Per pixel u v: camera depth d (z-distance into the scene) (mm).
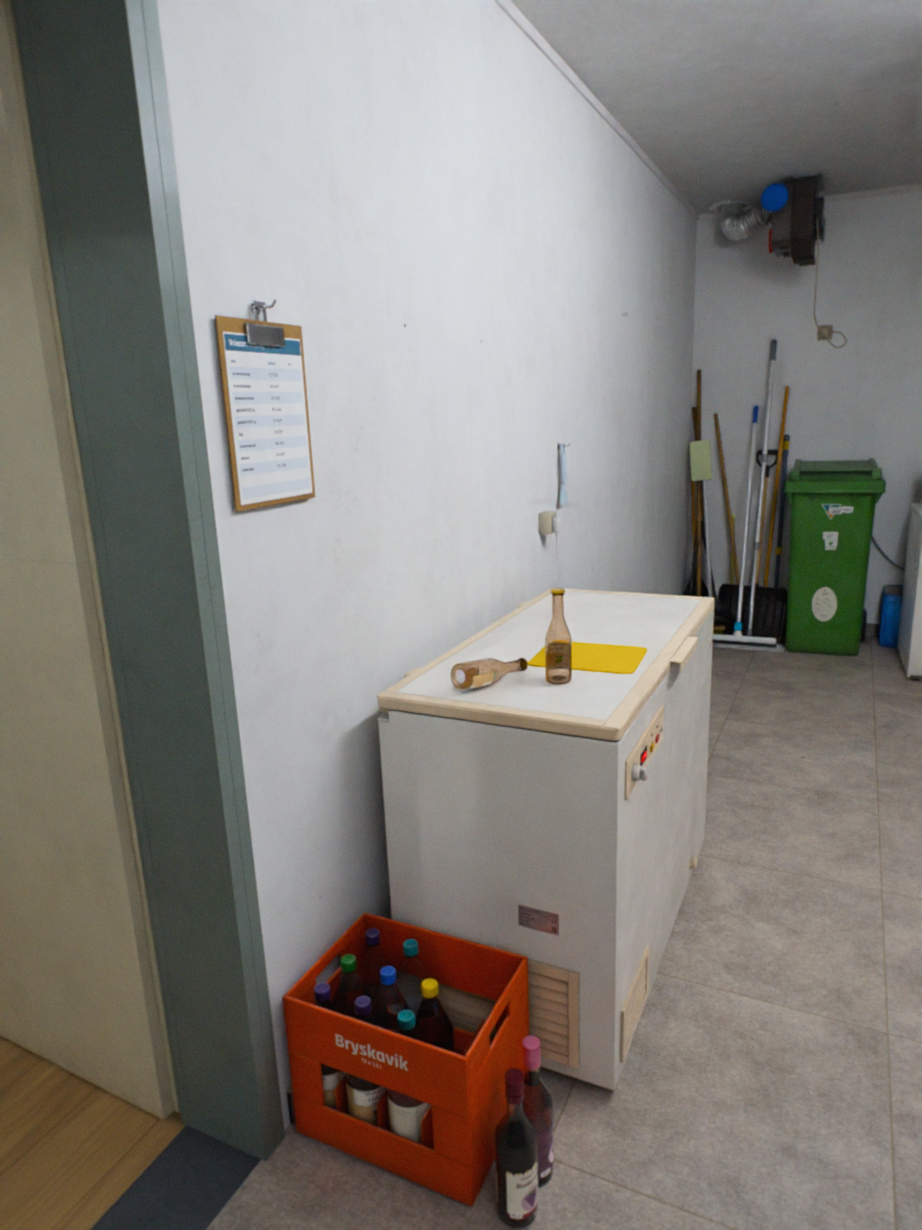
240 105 1336
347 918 1828
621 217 3387
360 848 1857
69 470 1375
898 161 3899
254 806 1503
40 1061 1874
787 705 3879
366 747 1848
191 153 1249
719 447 5033
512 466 2511
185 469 1270
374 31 1667
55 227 1259
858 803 2917
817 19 2407
